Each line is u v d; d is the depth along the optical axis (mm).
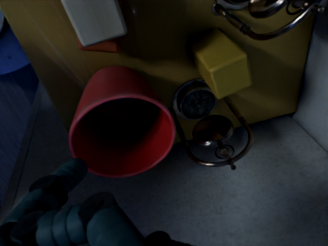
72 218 127
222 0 308
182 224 343
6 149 1023
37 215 137
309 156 394
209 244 320
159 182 398
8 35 755
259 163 397
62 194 166
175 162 423
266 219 332
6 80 872
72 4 210
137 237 104
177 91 367
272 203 347
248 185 372
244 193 363
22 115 954
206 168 405
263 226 326
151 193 386
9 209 409
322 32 349
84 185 417
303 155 396
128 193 392
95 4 213
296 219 327
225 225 334
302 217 328
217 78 276
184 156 430
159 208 365
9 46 771
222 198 362
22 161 485
